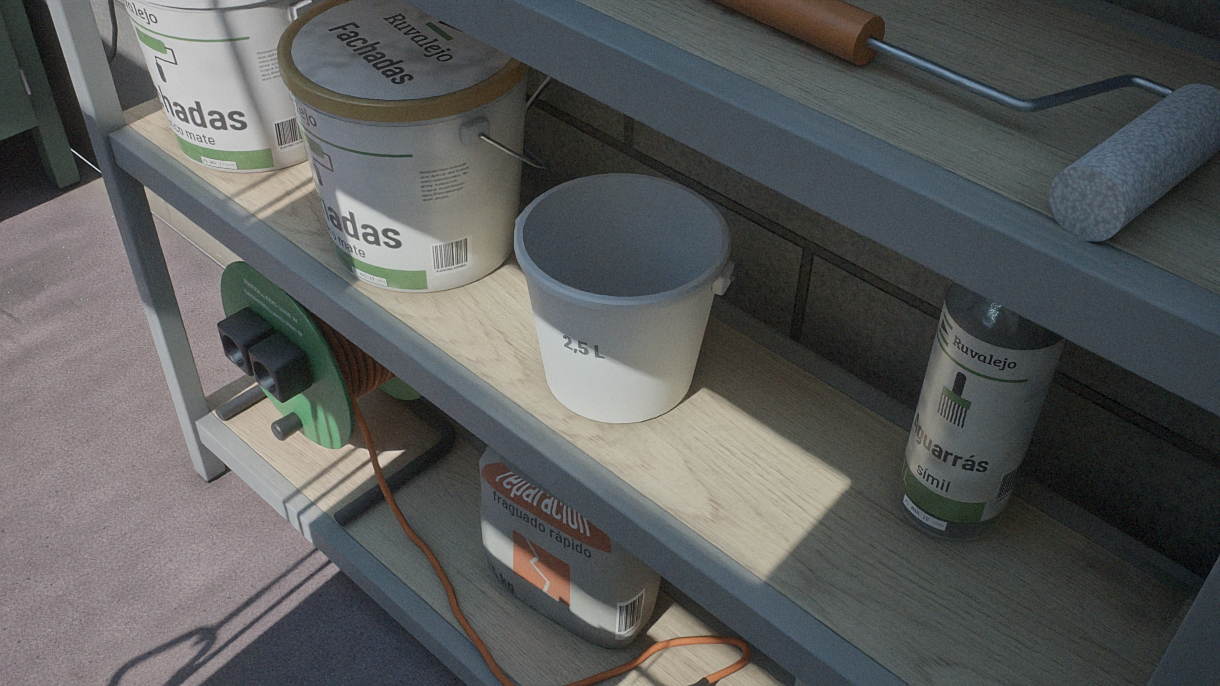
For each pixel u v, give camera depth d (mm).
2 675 1355
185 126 1147
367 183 957
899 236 559
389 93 913
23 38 1875
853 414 941
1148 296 485
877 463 903
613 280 986
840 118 582
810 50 632
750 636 823
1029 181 545
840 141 567
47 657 1373
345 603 1435
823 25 612
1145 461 850
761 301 1053
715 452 909
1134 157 500
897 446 917
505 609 1298
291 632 1404
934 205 536
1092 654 782
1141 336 495
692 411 941
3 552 1482
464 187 973
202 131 1140
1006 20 661
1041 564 836
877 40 605
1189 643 545
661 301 824
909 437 841
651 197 939
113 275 1885
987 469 794
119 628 1404
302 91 919
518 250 861
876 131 574
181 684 1350
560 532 1173
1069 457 897
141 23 1078
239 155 1155
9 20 1846
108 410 1666
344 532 1372
